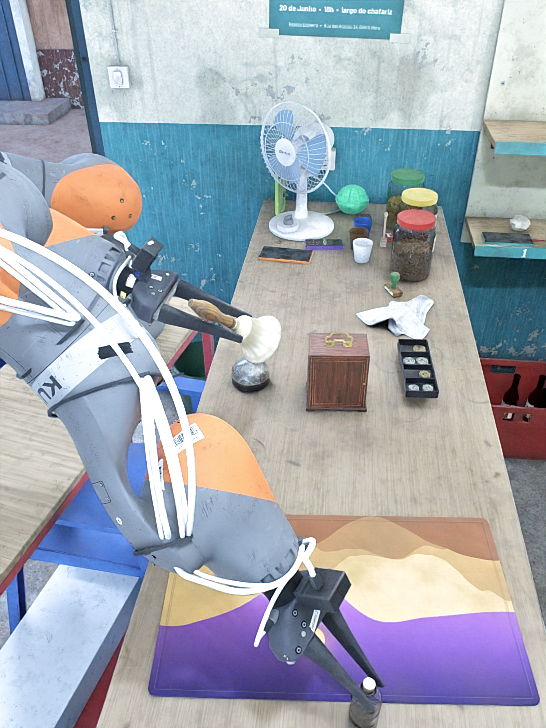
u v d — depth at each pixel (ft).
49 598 5.574
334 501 3.695
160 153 7.200
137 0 6.267
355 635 3.020
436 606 3.137
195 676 2.868
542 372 8.325
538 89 6.302
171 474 2.068
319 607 2.254
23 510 3.758
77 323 2.044
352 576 3.281
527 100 6.376
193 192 7.443
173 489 2.068
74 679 4.993
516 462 7.961
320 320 5.244
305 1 6.104
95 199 4.225
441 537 3.472
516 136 6.084
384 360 4.792
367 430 4.176
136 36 6.472
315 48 6.353
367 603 3.155
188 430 1.809
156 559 2.149
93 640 5.256
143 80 6.731
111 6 6.316
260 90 6.660
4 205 2.073
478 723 2.696
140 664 2.922
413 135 6.761
